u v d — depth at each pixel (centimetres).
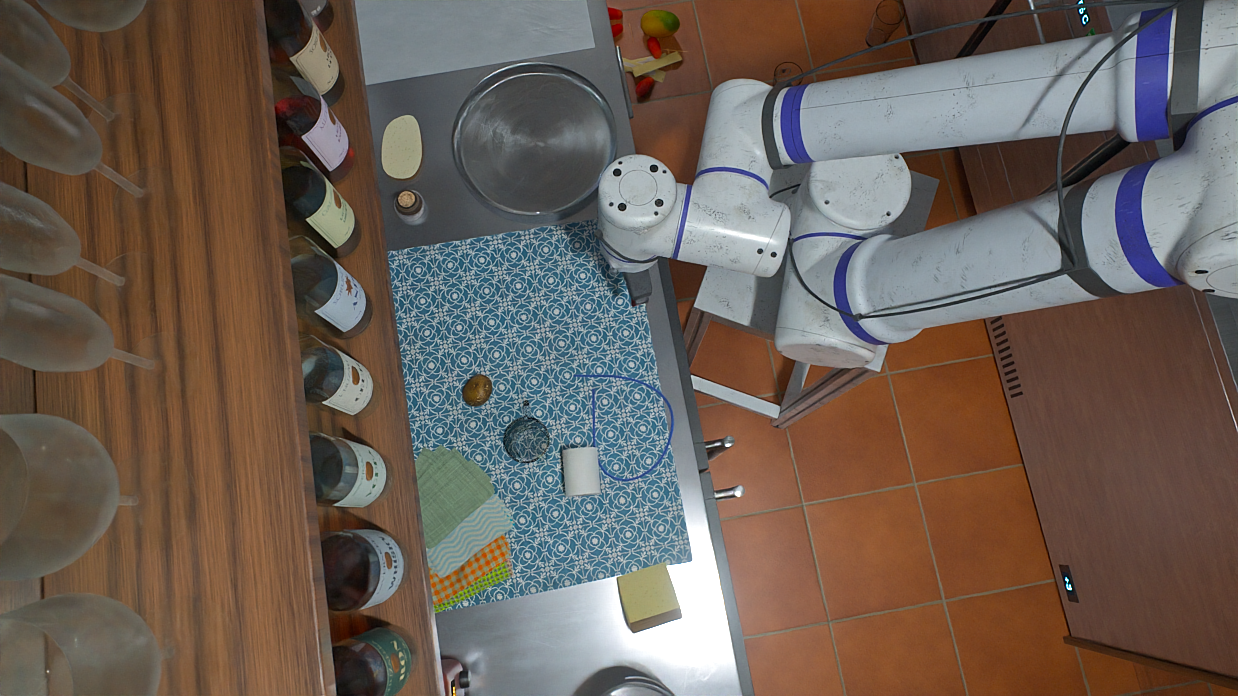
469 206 157.2
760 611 228.9
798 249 127.9
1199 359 157.4
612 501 146.2
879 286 111.1
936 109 91.7
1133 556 188.8
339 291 92.1
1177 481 169.6
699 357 243.0
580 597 143.1
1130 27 80.0
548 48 163.5
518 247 155.5
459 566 141.4
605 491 146.5
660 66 259.4
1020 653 226.4
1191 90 76.7
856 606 229.0
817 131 100.5
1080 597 216.2
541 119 160.4
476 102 161.2
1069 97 84.0
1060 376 205.6
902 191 124.1
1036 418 220.5
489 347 151.8
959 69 90.6
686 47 262.7
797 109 101.5
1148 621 187.5
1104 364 187.0
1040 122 87.1
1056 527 222.0
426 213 157.0
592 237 155.8
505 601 143.0
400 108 161.3
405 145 158.0
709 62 261.6
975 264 96.7
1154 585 183.1
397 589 95.7
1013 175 211.7
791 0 265.7
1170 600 178.5
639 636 141.8
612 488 146.6
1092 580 207.4
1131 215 79.8
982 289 97.3
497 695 140.1
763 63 261.4
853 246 118.3
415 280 154.3
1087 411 196.8
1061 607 228.6
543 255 155.1
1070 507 211.6
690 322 161.1
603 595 143.1
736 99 107.5
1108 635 204.6
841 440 238.0
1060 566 223.1
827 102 99.2
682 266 248.5
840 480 235.8
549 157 158.9
